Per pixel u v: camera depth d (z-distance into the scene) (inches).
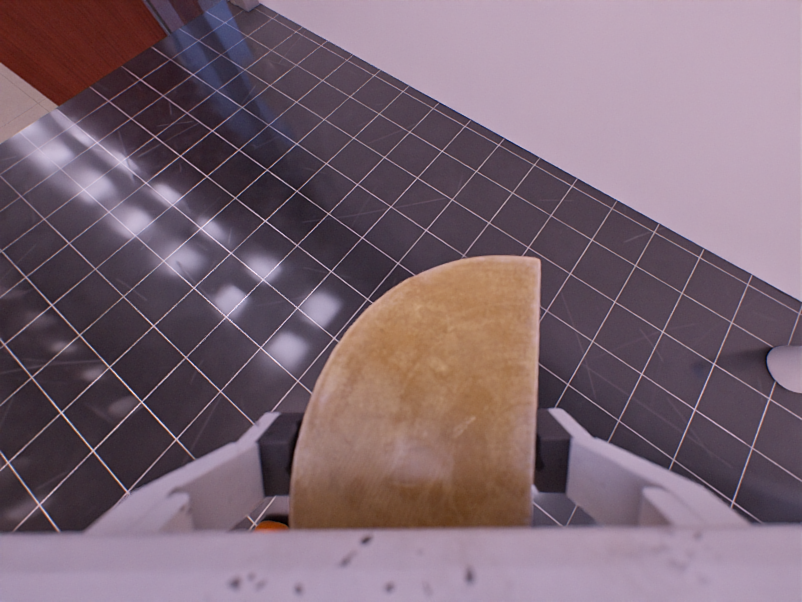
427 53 16.78
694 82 10.79
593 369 13.56
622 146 14.11
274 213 16.36
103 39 36.60
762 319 14.29
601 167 15.60
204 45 20.91
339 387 3.17
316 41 20.99
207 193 16.82
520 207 16.42
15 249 15.71
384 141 17.99
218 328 14.27
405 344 3.38
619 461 2.42
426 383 3.09
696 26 9.71
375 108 18.88
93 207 16.55
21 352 13.94
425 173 17.20
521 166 17.33
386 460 2.73
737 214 13.30
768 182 11.72
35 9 31.45
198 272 15.23
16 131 63.67
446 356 3.24
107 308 14.62
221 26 21.58
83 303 14.71
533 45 13.12
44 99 66.72
